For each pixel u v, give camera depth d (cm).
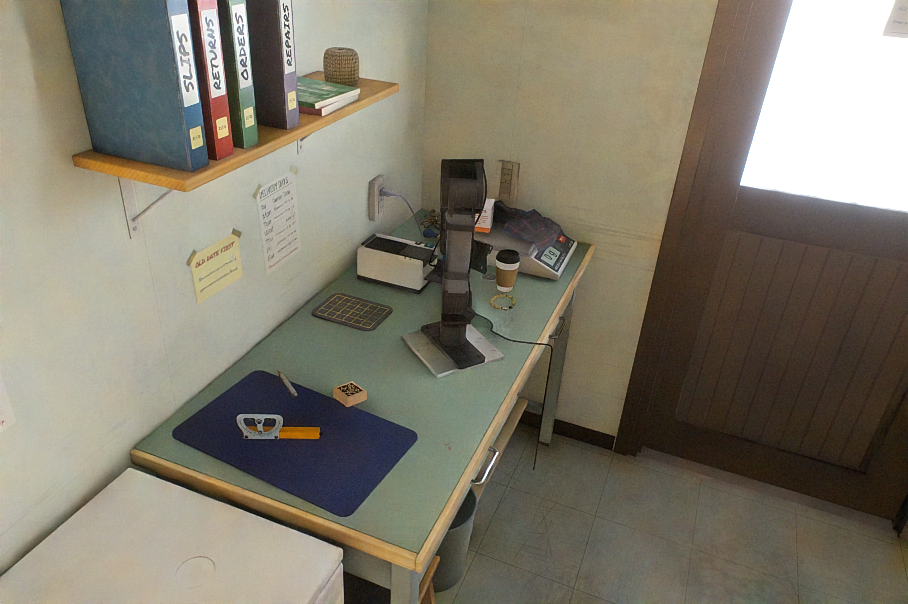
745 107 194.8
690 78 191.7
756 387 232.8
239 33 105.8
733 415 241.1
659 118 199.4
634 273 223.6
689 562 216.7
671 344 236.1
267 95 121.4
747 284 218.2
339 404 146.5
